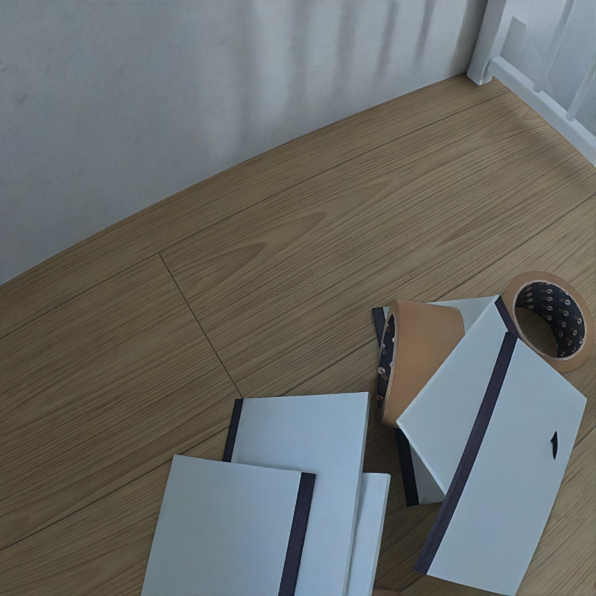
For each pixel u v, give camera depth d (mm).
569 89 889
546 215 533
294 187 546
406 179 553
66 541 370
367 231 518
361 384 440
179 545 358
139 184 500
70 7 309
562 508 382
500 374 343
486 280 491
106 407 428
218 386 439
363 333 463
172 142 481
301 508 335
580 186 556
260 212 529
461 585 356
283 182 549
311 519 332
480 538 328
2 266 469
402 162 565
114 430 418
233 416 421
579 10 665
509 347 349
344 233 517
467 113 611
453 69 636
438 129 594
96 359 450
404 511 387
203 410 428
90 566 361
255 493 355
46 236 478
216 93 462
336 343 459
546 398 366
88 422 421
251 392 436
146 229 519
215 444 414
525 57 629
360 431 345
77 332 463
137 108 424
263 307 476
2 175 389
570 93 907
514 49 609
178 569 348
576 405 386
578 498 385
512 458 345
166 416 425
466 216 529
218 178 552
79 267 497
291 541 326
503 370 345
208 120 485
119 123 426
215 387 438
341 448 347
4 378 438
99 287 486
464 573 320
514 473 346
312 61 495
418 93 627
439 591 354
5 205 416
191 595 333
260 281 489
